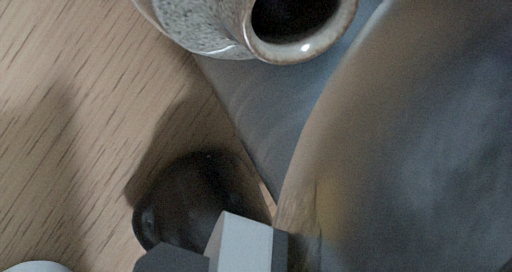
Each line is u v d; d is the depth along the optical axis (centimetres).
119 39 44.3
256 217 46.4
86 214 48.5
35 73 44.0
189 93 46.7
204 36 34.5
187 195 46.7
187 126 47.6
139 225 47.8
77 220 48.5
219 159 47.6
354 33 47.5
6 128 45.0
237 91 47.4
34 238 48.3
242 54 35.4
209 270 13.3
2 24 42.4
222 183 46.8
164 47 45.1
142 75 45.5
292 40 33.7
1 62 43.3
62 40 43.6
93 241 49.4
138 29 44.3
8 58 43.3
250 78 47.2
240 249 13.1
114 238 49.7
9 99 44.3
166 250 13.5
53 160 46.5
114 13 43.6
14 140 45.4
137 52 44.9
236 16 32.2
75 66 44.4
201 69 46.2
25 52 43.4
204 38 34.5
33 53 43.5
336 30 33.4
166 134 47.5
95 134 46.4
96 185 47.8
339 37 33.4
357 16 47.1
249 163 49.6
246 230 13.5
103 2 43.2
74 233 48.8
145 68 45.4
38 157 46.2
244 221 13.6
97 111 45.8
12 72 43.7
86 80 44.9
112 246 49.9
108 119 46.2
